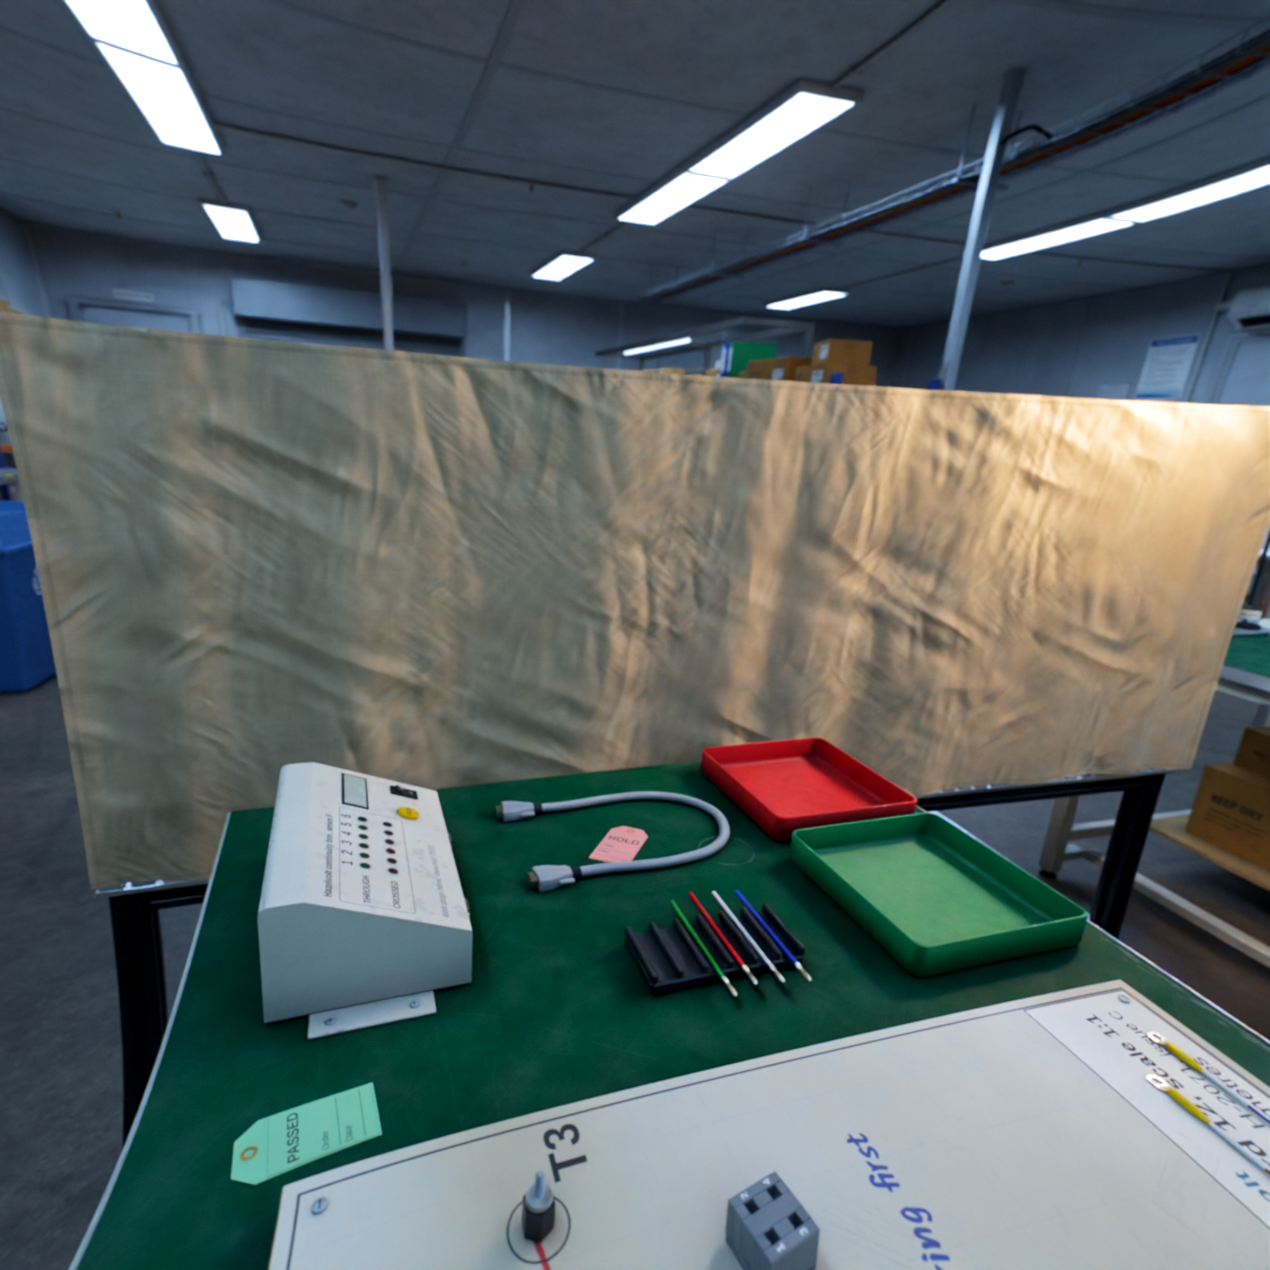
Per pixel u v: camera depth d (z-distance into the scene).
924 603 1.265
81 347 0.841
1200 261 6.533
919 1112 0.556
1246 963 2.017
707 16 2.994
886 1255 0.471
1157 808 2.814
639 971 0.694
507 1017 0.640
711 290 8.404
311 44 3.447
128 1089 1.146
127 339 0.846
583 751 1.155
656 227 5.923
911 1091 0.572
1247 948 1.958
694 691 1.187
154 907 1.072
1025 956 0.750
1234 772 2.195
